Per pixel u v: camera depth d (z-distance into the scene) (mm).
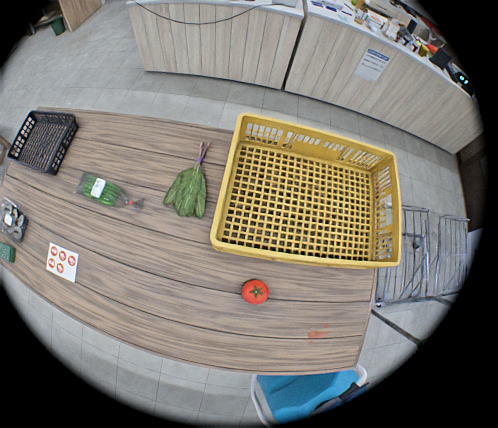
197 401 882
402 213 1488
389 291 1233
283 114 1771
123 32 2238
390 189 592
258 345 506
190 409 842
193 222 643
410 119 1649
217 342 505
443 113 1382
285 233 632
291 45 1397
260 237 637
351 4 1299
